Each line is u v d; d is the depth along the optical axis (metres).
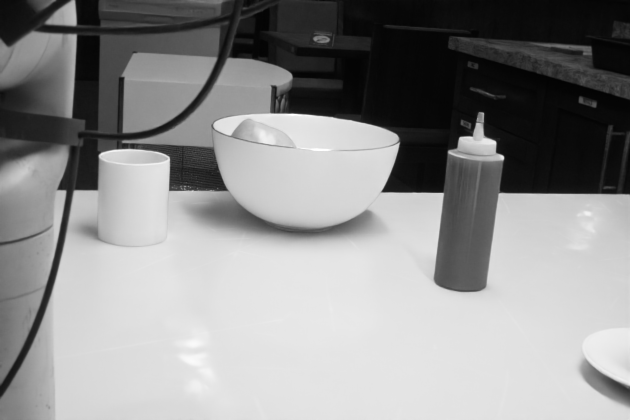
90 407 0.684
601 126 2.221
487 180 0.967
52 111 0.487
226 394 0.723
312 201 1.098
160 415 0.681
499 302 0.975
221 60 0.400
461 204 0.975
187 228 1.145
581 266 1.121
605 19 3.201
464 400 0.745
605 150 2.116
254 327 0.858
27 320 0.483
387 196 1.384
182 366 0.765
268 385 0.744
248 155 1.088
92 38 7.631
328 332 0.861
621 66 2.201
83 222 1.135
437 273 1.012
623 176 2.057
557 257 1.150
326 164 1.074
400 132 3.724
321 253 1.091
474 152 0.967
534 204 1.410
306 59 5.154
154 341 0.809
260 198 1.111
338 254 1.092
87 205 1.209
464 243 0.983
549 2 3.561
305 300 0.936
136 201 1.045
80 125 0.500
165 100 2.346
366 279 1.013
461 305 0.958
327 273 1.023
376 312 0.920
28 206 0.468
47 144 0.484
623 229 1.308
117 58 4.689
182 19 4.603
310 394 0.735
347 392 0.743
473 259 0.988
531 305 0.974
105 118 4.772
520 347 0.861
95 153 5.069
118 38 4.662
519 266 1.102
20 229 0.466
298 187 1.086
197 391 0.724
